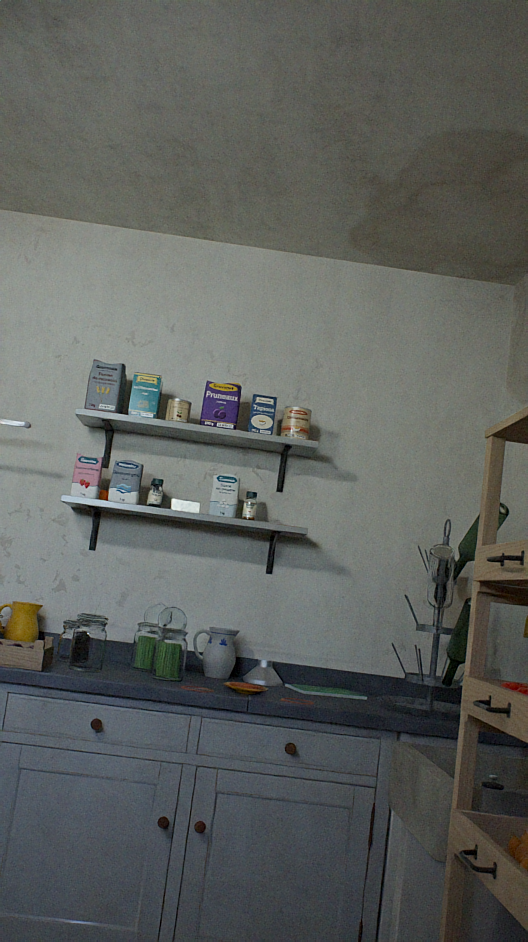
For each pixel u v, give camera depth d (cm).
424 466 323.1
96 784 247.3
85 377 319.9
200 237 327.9
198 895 244.5
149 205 305.7
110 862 244.8
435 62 205.8
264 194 285.6
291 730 252.0
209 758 249.6
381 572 316.9
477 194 266.8
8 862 243.2
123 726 249.3
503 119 225.4
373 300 330.4
